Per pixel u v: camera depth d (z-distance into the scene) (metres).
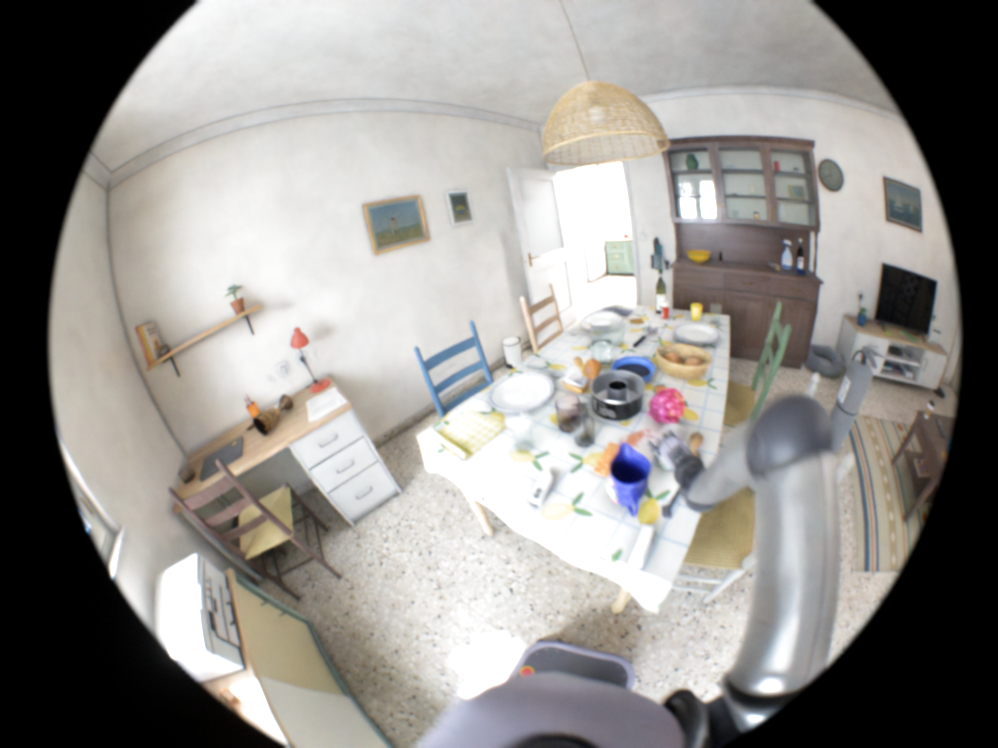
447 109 1.937
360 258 1.755
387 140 1.670
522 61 1.332
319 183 1.405
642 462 0.542
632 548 0.440
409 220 1.969
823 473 0.088
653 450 0.533
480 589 0.938
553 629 0.707
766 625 0.052
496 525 1.278
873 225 0.716
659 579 0.356
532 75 1.558
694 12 0.500
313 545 1.141
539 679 0.096
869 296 0.976
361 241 1.734
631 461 0.571
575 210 5.033
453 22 0.800
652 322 1.457
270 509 0.920
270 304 1.335
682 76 1.325
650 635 0.561
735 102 1.301
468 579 0.993
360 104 1.394
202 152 0.699
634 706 0.052
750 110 1.240
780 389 1.515
